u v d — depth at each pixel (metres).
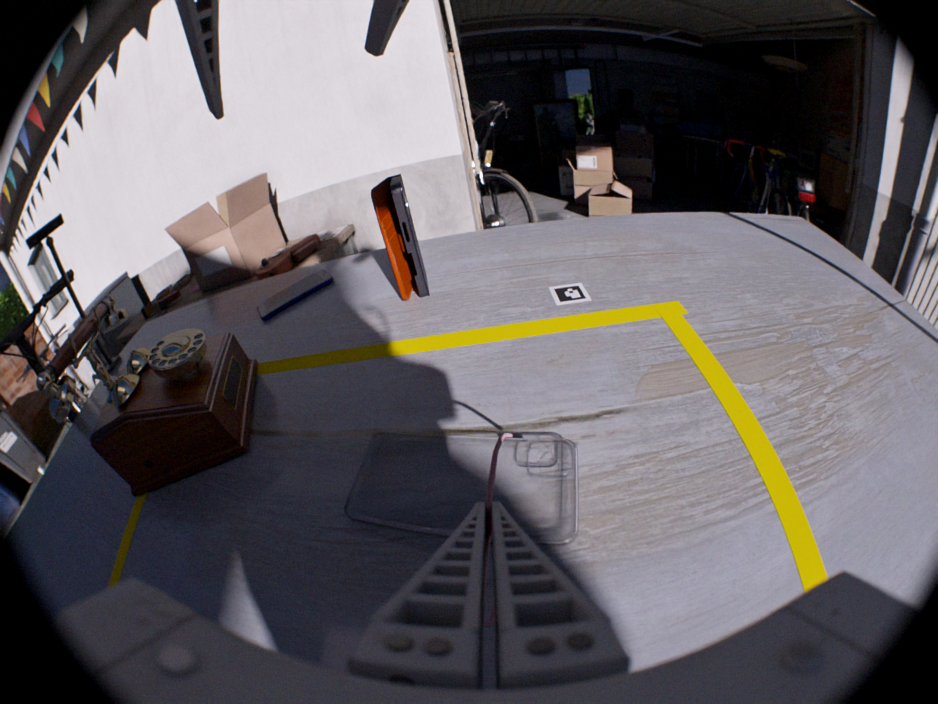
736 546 0.142
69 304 1.281
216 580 0.159
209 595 0.146
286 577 0.171
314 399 0.314
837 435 0.163
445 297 0.428
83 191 0.789
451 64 0.957
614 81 5.235
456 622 0.052
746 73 3.363
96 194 0.838
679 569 0.145
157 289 1.290
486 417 0.268
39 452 1.135
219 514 0.210
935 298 0.652
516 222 3.126
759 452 0.186
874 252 0.954
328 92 0.845
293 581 0.169
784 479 0.161
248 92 0.786
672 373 0.268
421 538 0.194
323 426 0.284
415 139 0.976
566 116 4.408
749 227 0.497
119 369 0.483
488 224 2.111
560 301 0.381
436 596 0.055
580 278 0.415
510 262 0.478
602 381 0.277
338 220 1.149
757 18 0.909
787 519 0.138
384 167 1.033
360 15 0.670
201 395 0.236
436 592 0.062
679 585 0.137
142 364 0.239
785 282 0.343
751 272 0.374
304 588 0.165
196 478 0.242
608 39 3.460
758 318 0.299
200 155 0.904
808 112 1.852
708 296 0.346
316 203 1.101
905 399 0.138
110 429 0.178
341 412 0.295
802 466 0.162
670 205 3.128
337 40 0.723
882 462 0.117
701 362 0.270
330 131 0.936
